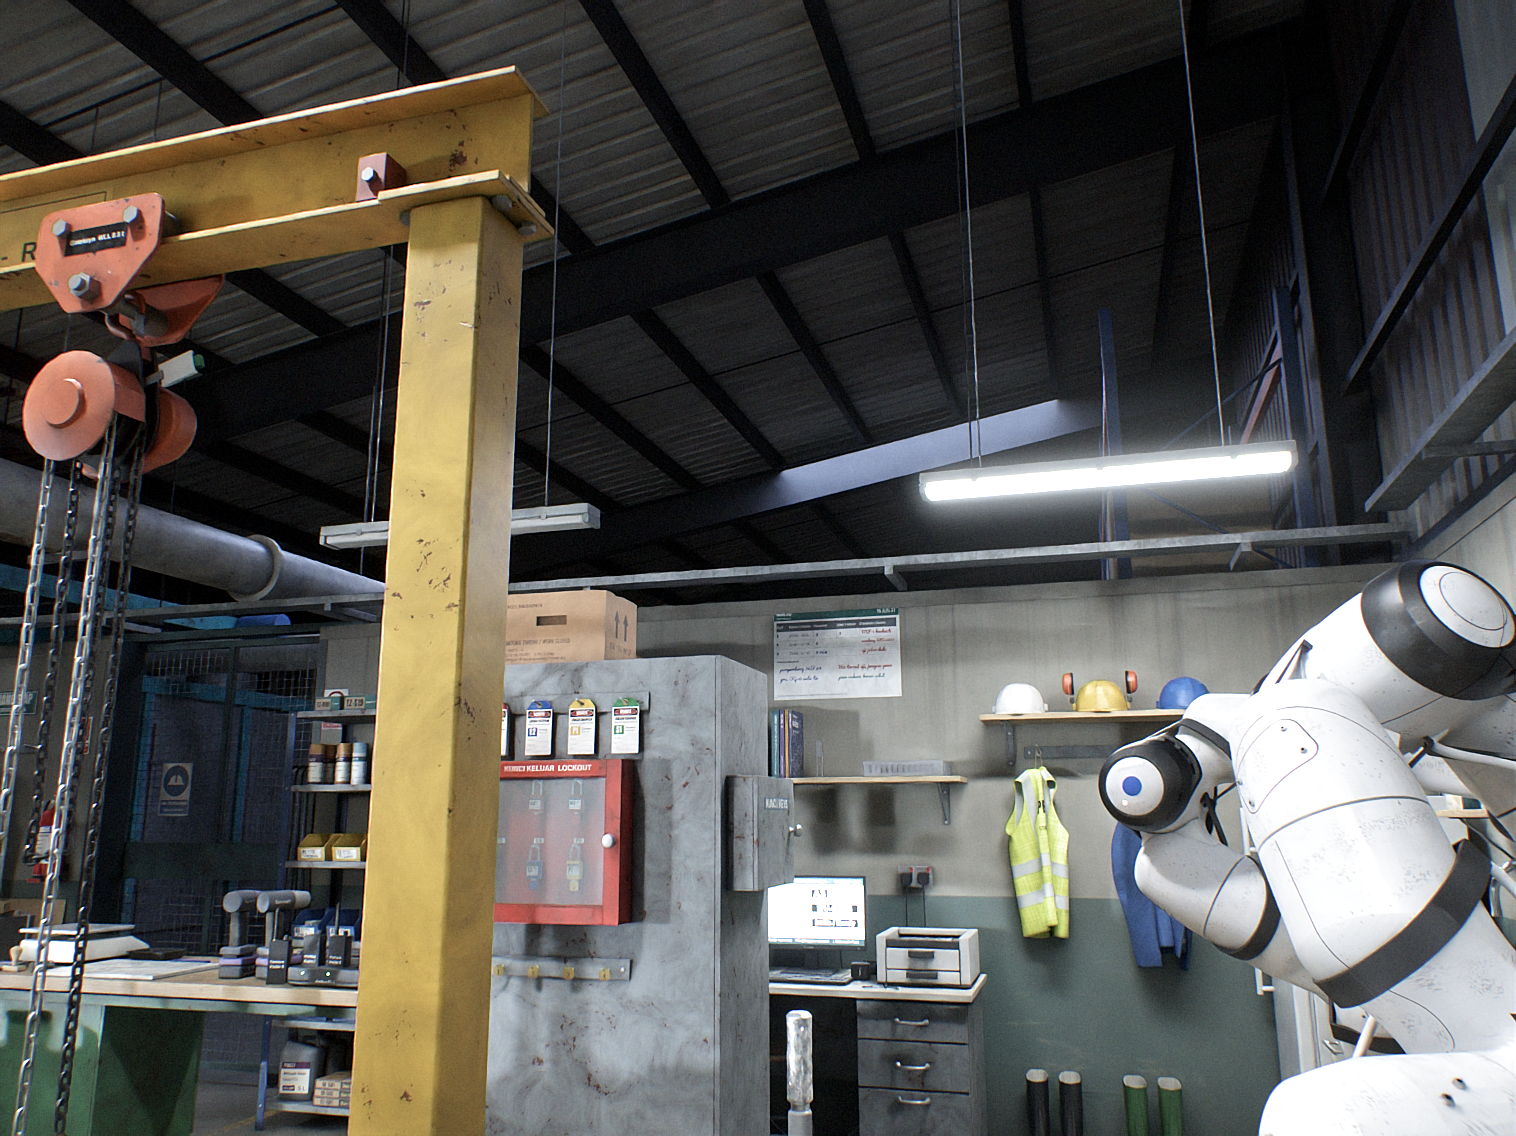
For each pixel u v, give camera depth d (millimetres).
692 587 17373
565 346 9249
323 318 8107
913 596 5176
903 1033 4210
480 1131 1163
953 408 11511
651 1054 2796
